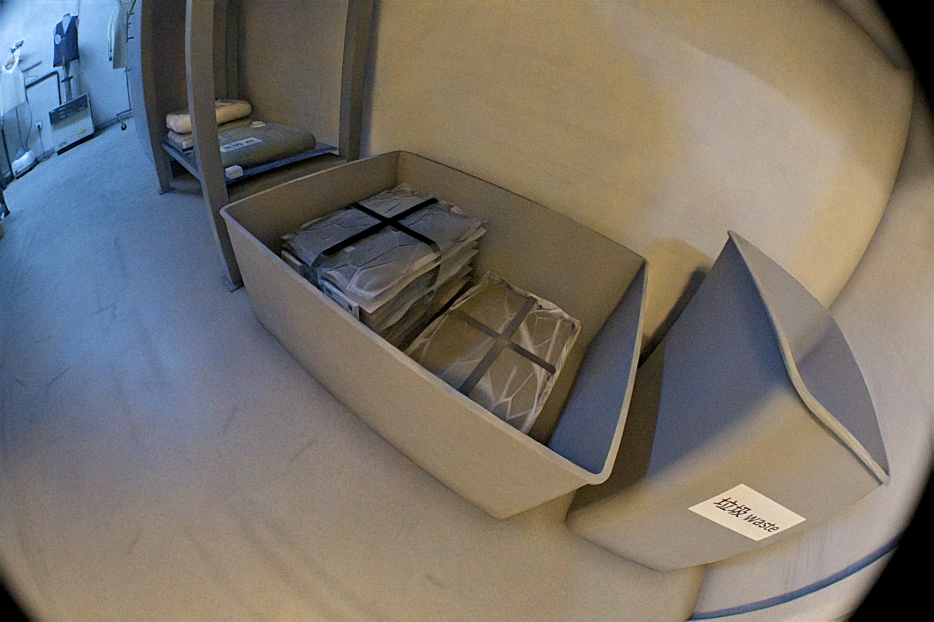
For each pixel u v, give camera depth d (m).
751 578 0.149
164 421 0.349
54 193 0.816
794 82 0.180
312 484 0.352
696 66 0.287
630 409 0.386
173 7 0.541
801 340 0.252
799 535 0.121
